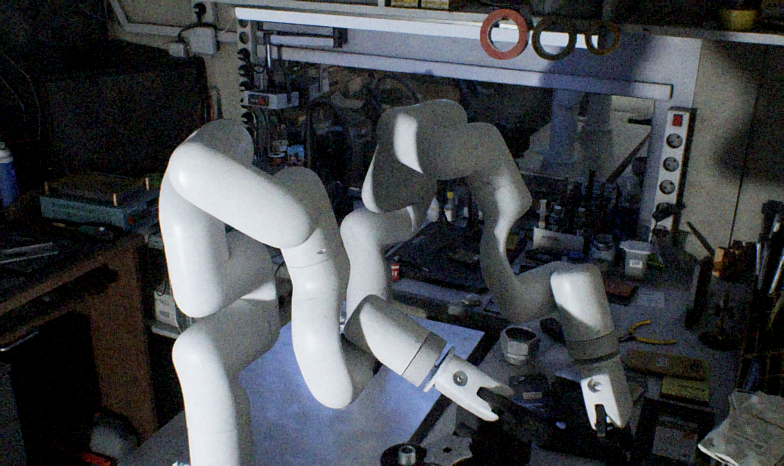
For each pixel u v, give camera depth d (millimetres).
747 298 1902
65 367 2540
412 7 1990
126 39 2732
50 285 1950
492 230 1250
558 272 1197
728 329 1761
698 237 2081
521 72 2124
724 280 1992
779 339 1539
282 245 999
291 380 1575
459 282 1928
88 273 2333
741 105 1927
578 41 1842
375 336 1083
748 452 1020
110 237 2153
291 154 2387
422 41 2238
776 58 1870
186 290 1091
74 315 2429
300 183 1007
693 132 1997
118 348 2389
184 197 987
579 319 1172
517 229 2232
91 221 2243
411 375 1087
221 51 2572
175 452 1365
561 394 1501
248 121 2528
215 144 969
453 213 2307
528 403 1464
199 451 1187
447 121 1364
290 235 990
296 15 2150
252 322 1179
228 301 1125
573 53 2063
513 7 1944
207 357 1110
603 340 1173
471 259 2036
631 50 1997
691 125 1994
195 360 1111
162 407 2735
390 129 1322
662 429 1404
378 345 1085
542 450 1362
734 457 1012
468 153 1250
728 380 1570
